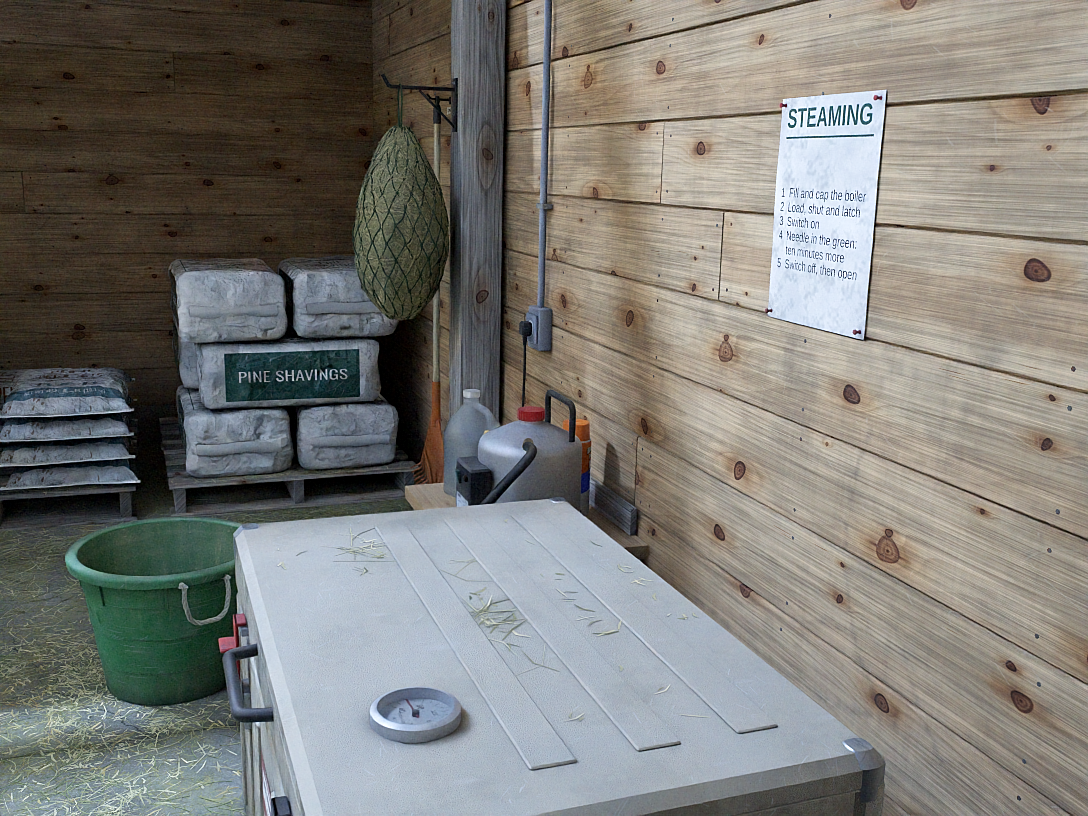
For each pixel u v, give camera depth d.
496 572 1.889
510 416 3.598
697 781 1.265
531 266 3.326
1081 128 1.362
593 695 1.458
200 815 2.334
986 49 1.507
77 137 4.990
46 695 2.836
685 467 2.429
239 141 5.238
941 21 1.588
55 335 5.138
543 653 1.588
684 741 1.353
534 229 3.284
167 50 5.043
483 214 3.476
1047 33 1.405
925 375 1.661
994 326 1.520
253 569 1.886
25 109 4.893
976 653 1.588
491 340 3.577
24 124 4.904
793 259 1.974
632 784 1.255
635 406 2.664
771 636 2.122
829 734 1.380
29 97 4.888
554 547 2.021
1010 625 1.521
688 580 2.444
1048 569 1.451
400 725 1.335
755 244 2.103
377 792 1.225
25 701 2.802
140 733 2.658
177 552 3.093
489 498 2.406
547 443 2.561
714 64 2.214
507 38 3.427
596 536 2.100
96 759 2.542
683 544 2.461
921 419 1.675
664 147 2.444
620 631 1.671
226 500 4.499
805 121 1.918
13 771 2.481
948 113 1.584
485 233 3.492
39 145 4.943
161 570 3.084
